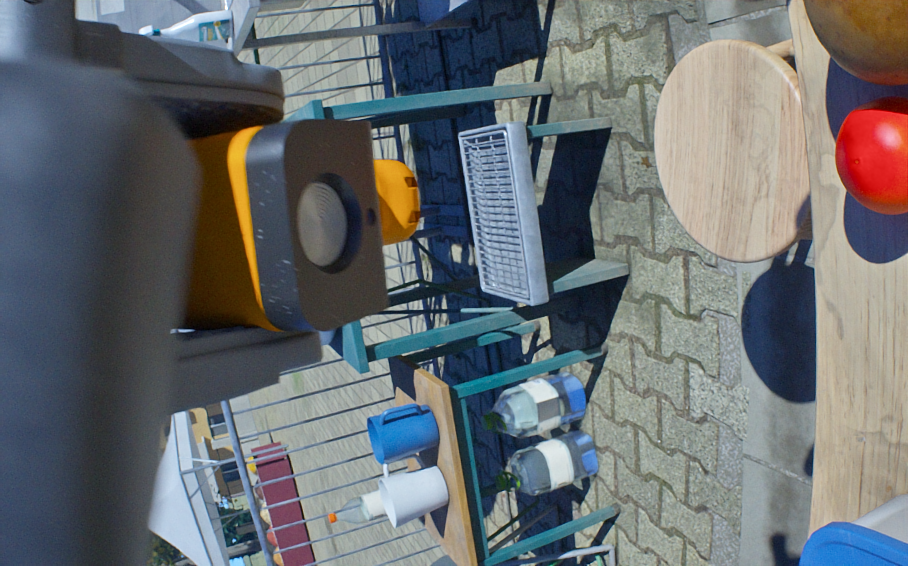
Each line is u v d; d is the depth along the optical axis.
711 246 0.875
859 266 0.330
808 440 1.310
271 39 2.022
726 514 1.604
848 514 0.362
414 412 1.870
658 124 0.917
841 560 0.293
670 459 1.795
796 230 0.733
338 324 0.139
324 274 0.135
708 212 0.868
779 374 1.365
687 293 1.605
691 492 1.730
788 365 1.335
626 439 1.988
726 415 1.547
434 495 1.894
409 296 2.540
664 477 1.837
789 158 0.716
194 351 0.124
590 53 1.730
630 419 1.947
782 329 1.334
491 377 1.863
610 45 1.646
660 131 0.917
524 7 1.970
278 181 0.125
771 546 1.463
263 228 0.128
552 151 2.028
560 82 1.896
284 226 0.126
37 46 0.095
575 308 2.074
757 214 0.786
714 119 0.817
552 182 2.074
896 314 0.312
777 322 1.344
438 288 2.562
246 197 0.129
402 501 1.857
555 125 1.662
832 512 0.375
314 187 0.137
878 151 0.257
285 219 0.126
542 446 2.162
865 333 0.334
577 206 1.972
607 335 1.976
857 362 0.343
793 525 1.384
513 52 2.099
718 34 1.299
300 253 0.129
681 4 1.371
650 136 1.594
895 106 0.256
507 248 1.750
